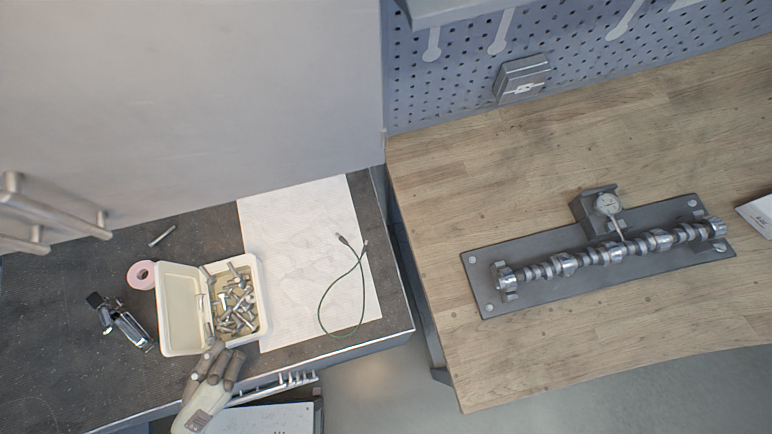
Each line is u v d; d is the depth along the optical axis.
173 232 1.115
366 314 1.039
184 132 0.493
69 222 0.540
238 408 1.527
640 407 1.797
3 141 0.447
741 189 1.138
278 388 1.059
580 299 1.048
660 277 1.065
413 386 1.822
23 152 0.465
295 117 0.520
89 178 0.531
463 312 1.040
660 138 1.190
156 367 1.008
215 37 0.382
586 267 1.058
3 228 0.594
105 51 0.370
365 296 1.054
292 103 0.494
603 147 1.183
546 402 1.800
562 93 1.241
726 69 1.254
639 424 1.778
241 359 0.886
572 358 1.005
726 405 1.807
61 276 1.081
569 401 1.802
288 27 0.392
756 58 1.261
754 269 1.072
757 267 1.074
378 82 0.500
